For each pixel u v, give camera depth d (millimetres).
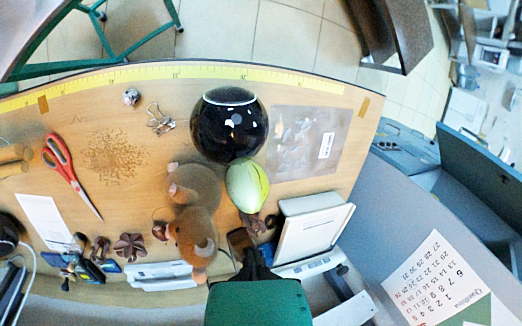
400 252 430
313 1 844
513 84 827
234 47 899
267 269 205
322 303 497
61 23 353
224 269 517
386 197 493
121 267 367
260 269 203
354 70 1233
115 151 231
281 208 401
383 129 869
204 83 235
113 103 195
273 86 274
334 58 1128
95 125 196
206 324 111
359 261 593
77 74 144
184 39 777
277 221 445
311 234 425
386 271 471
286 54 1018
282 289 157
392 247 461
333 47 1077
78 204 238
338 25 985
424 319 281
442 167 543
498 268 132
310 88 296
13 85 309
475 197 396
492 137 1410
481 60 1141
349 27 1012
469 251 218
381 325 398
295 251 447
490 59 1000
